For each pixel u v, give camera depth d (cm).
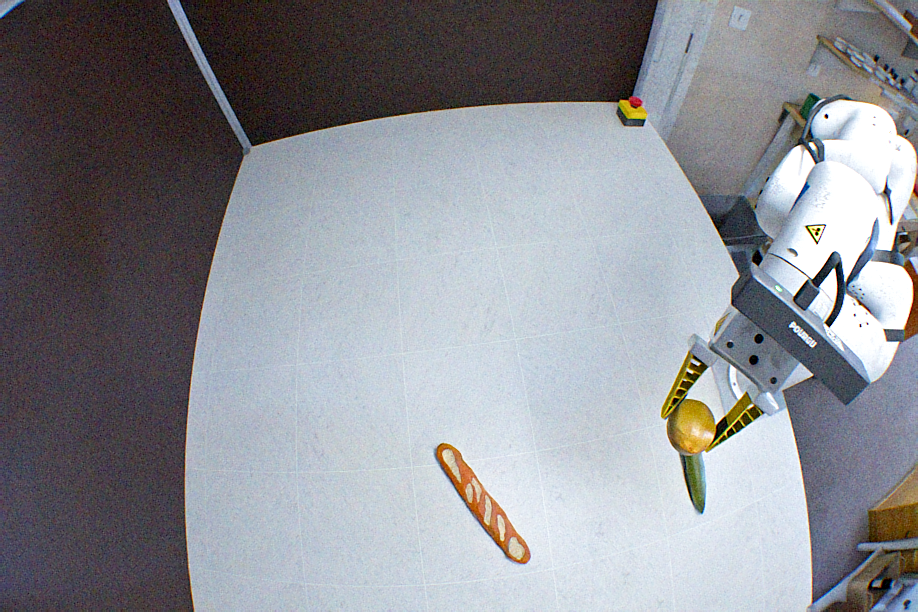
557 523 54.4
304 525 56.1
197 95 74.8
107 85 43.4
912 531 57.3
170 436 59.0
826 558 91.1
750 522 48.8
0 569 13.4
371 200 88.3
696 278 73.2
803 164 27.6
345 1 69.6
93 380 42.3
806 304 17.0
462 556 53.0
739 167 144.8
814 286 16.4
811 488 110.9
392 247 81.4
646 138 94.9
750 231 145.0
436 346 70.4
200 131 78.0
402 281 77.3
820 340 16.1
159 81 58.9
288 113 96.5
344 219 86.2
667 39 90.9
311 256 81.9
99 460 39.5
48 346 33.9
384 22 76.6
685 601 44.2
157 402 57.5
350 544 54.5
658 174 87.9
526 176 88.9
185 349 69.4
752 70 95.5
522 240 80.1
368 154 96.5
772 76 95.7
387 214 85.8
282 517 56.8
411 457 61.3
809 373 42.5
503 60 89.9
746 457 54.8
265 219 88.6
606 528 53.0
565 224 81.5
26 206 29.8
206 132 80.8
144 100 55.1
